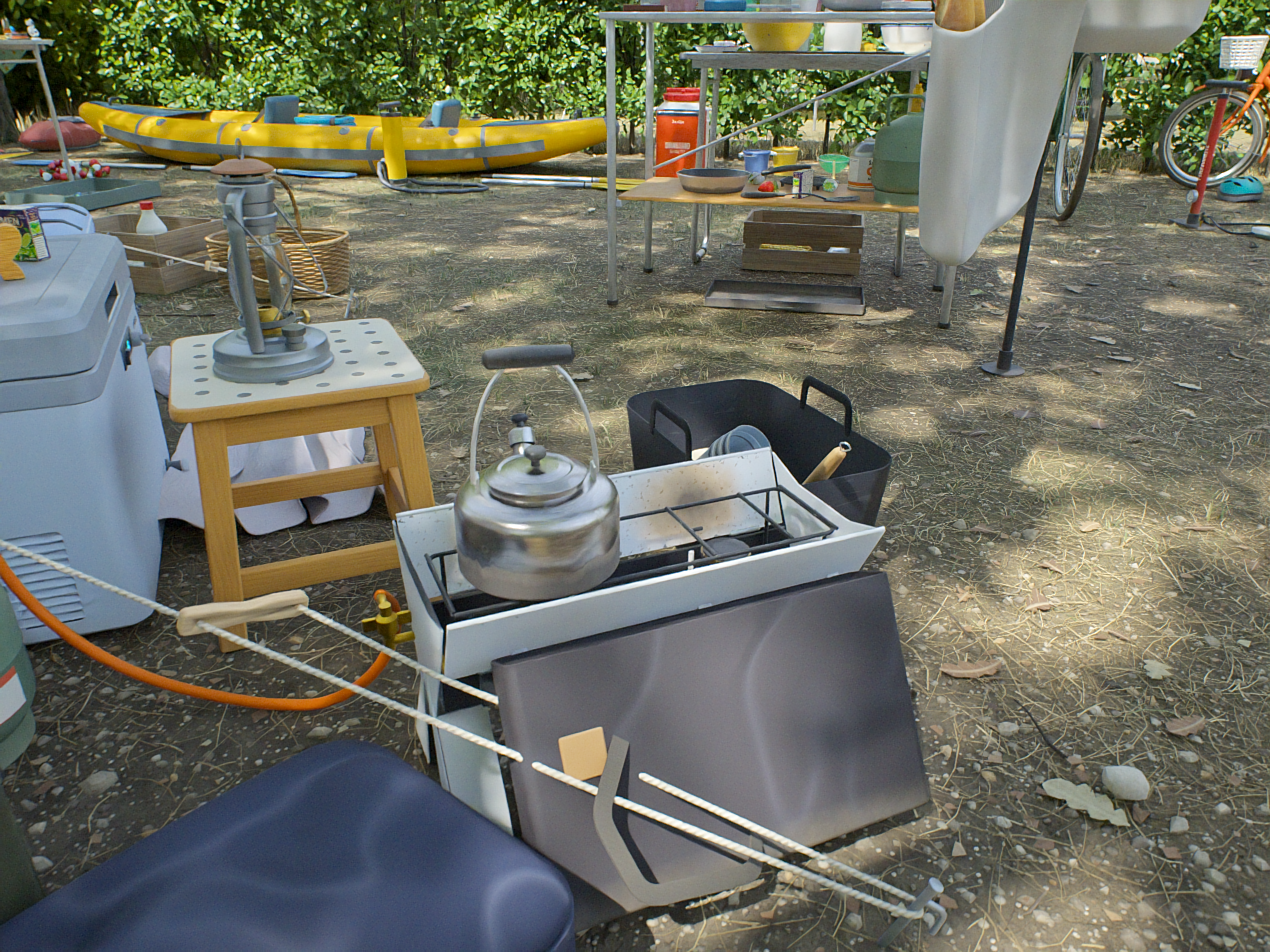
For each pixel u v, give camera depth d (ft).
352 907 1.996
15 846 2.197
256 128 17.901
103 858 2.991
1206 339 8.299
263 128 17.867
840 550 3.110
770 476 3.710
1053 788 3.263
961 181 5.527
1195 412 6.660
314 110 21.560
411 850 2.218
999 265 10.998
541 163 19.813
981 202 5.797
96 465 3.743
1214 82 12.745
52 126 21.050
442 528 3.229
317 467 5.637
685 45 19.264
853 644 3.005
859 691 2.999
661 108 18.313
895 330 8.451
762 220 11.279
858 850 3.034
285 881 2.067
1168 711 3.653
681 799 2.752
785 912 2.817
